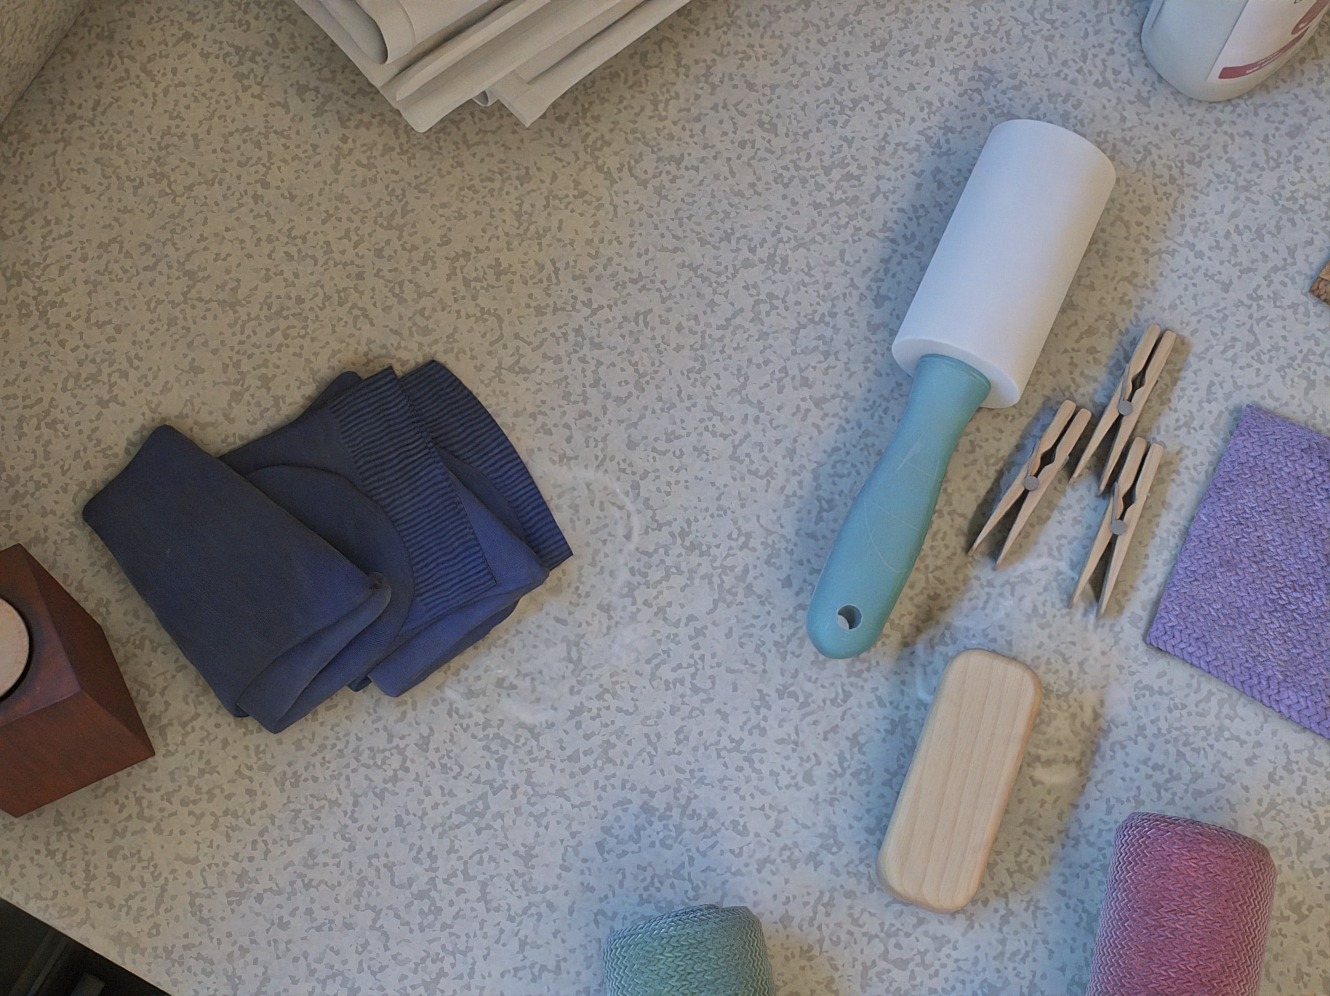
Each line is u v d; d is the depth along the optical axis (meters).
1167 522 0.846
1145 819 0.765
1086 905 0.802
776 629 0.832
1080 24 0.910
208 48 0.903
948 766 0.783
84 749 0.767
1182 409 0.860
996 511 0.836
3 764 0.740
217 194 0.884
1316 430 0.857
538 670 0.827
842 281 0.875
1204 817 0.812
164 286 0.872
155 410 0.856
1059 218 0.830
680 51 0.905
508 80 0.857
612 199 0.884
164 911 0.799
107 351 0.863
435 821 0.809
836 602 0.798
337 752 0.817
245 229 0.879
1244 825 0.811
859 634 0.797
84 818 0.809
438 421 0.853
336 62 0.902
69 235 0.878
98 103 0.895
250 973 0.792
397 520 0.830
